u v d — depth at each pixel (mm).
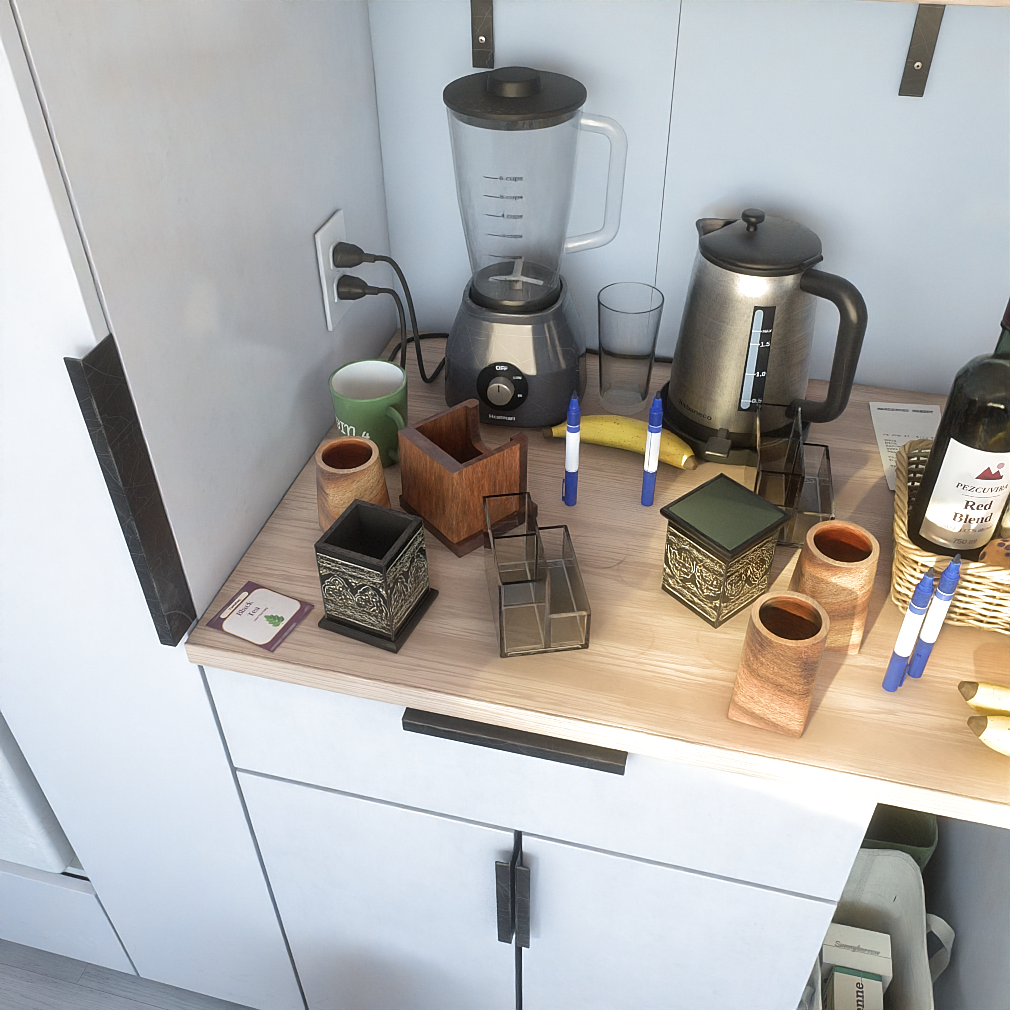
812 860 891
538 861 1008
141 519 810
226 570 968
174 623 887
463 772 943
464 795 967
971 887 1362
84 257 693
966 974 1326
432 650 894
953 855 1468
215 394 895
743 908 968
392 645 888
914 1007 1360
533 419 1139
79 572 899
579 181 1156
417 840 1043
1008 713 801
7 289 710
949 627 909
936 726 824
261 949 1318
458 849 1033
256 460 995
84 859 1282
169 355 813
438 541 1008
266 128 912
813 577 845
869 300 1157
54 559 896
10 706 1082
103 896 1341
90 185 685
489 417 1146
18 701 1071
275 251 966
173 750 1053
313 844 1104
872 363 1205
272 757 1012
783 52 1017
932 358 1182
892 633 904
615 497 1059
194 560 904
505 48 1083
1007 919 1207
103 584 901
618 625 916
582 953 1105
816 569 840
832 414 1034
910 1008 1377
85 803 1182
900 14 970
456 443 1038
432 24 1087
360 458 987
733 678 865
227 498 948
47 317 717
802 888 922
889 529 1015
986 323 1139
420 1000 1292
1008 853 1239
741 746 810
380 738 943
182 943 1373
